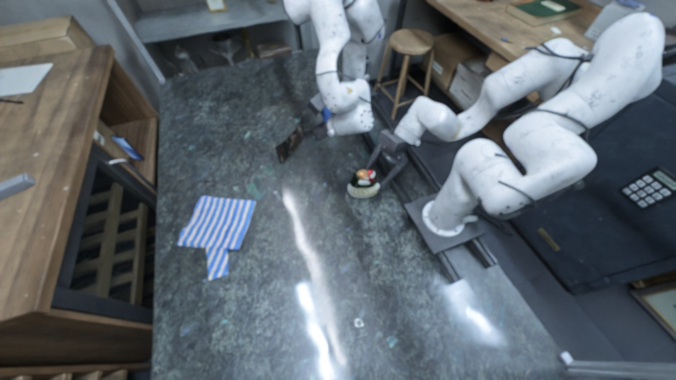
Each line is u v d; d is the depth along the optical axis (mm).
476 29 1306
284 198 884
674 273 1269
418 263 751
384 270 741
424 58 2244
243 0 1527
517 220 1517
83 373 917
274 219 838
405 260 757
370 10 805
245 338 647
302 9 639
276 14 1415
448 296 699
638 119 891
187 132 1074
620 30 421
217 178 935
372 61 2239
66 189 732
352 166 962
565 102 460
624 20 423
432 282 721
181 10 1456
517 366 609
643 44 395
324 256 766
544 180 451
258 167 963
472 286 713
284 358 623
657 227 927
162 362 620
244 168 961
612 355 1241
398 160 794
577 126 457
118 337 865
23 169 776
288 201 877
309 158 986
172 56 1680
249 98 1200
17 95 985
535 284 1431
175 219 841
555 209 1271
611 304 1369
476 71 1818
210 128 1086
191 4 1505
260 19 1397
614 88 420
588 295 1396
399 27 2002
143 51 1158
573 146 437
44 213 688
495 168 510
